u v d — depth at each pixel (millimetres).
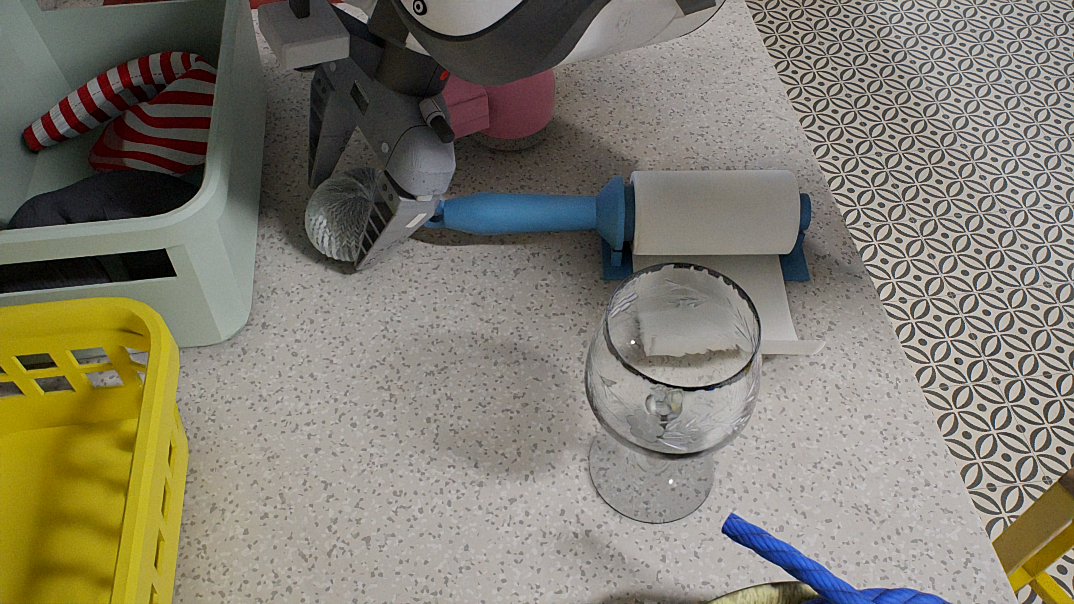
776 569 473
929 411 532
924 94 2096
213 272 506
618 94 703
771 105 696
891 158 1966
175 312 517
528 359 553
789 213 554
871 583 469
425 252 604
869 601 378
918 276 1765
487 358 553
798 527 487
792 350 511
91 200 549
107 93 620
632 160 659
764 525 488
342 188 593
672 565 474
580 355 554
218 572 471
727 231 557
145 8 646
